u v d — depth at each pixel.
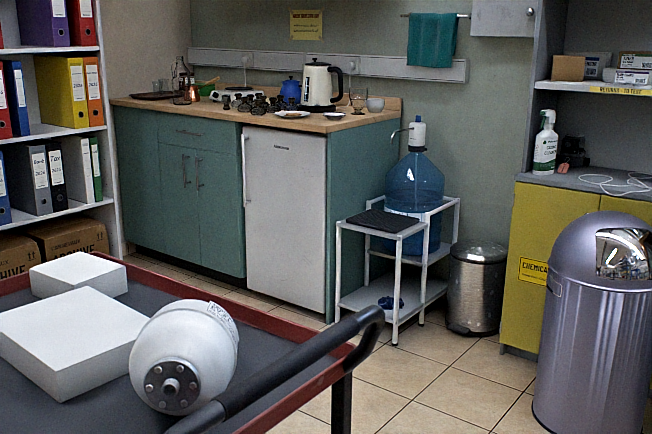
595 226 1.960
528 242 2.422
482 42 2.739
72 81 2.897
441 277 3.136
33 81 3.049
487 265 2.674
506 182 2.819
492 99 2.770
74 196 3.138
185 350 0.799
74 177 3.098
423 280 2.803
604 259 1.900
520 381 2.437
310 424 2.170
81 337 0.959
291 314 2.978
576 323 1.983
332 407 1.004
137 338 0.867
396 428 2.152
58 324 1.000
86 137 3.103
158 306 1.185
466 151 2.901
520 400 2.315
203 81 3.783
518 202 2.409
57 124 3.031
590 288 1.929
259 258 3.053
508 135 2.764
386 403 2.291
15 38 2.944
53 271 1.200
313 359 0.752
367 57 3.055
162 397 0.793
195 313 0.854
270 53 3.411
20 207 2.962
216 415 0.636
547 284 2.100
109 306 1.063
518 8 2.541
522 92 2.685
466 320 2.764
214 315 0.876
